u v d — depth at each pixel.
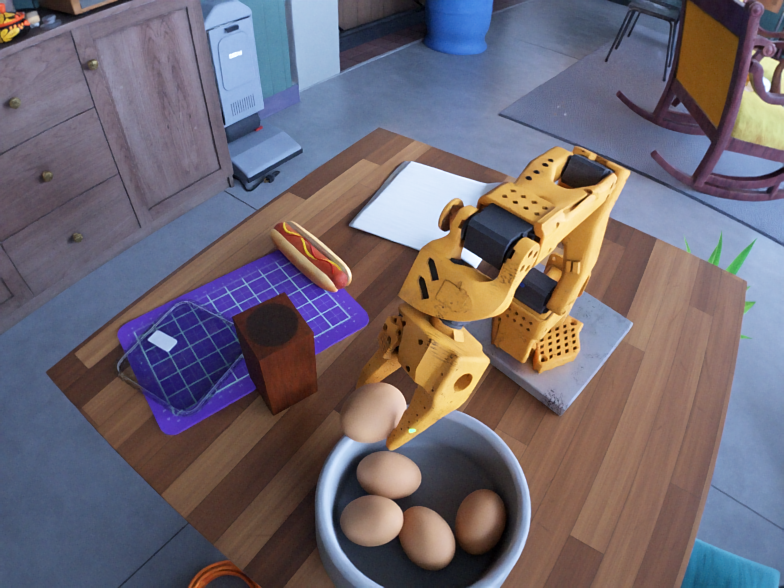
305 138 2.325
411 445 0.462
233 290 0.615
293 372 0.458
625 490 0.446
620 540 0.412
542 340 0.539
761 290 1.692
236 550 0.406
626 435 0.488
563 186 0.402
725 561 0.571
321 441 0.483
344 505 0.421
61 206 1.434
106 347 0.553
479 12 2.951
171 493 0.438
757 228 1.949
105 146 1.463
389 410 0.340
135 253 1.754
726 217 2.009
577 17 4.054
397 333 0.324
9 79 1.109
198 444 0.475
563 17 4.008
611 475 0.458
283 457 0.470
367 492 0.411
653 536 0.413
